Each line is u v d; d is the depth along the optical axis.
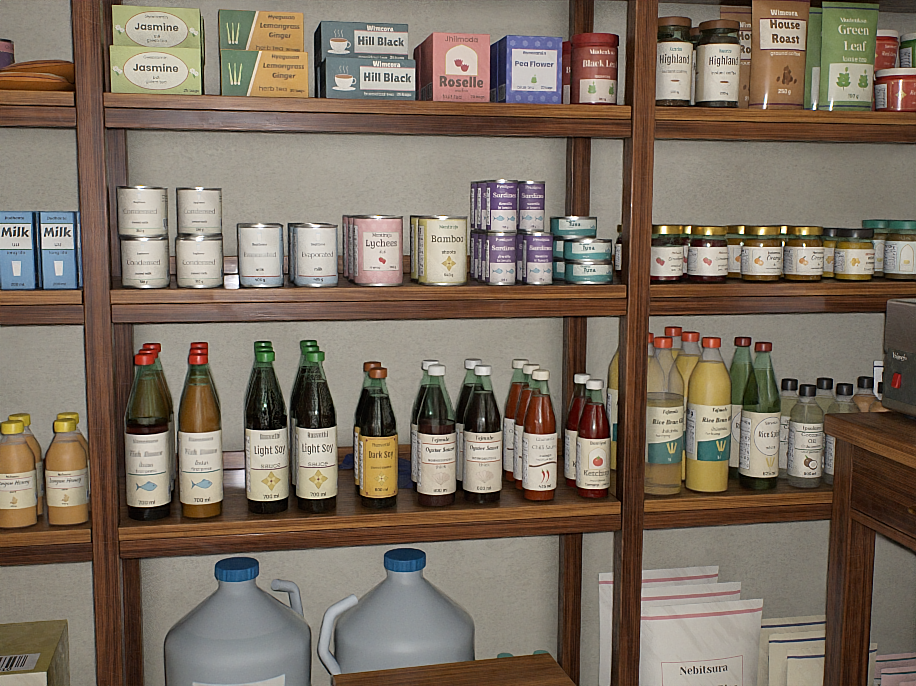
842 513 1.861
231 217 2.076
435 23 2.107
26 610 2.092
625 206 1.854
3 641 1.929
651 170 1.829
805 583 2.423
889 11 2.266
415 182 2.138
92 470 1.709
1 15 1.952
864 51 1.904
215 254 1.734
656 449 1.922
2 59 1.858
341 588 2.211
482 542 2.259
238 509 1.837
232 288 1.725
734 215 2.279
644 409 1.881
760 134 1.864
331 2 2.063
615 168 2.215
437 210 2.153
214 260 1.734
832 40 1.899
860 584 1.865
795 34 1.878
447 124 1.755
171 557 2.135
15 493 1.709
